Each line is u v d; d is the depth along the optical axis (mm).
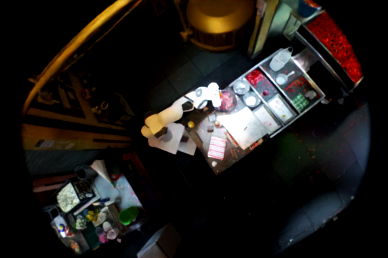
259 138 1504
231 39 450
